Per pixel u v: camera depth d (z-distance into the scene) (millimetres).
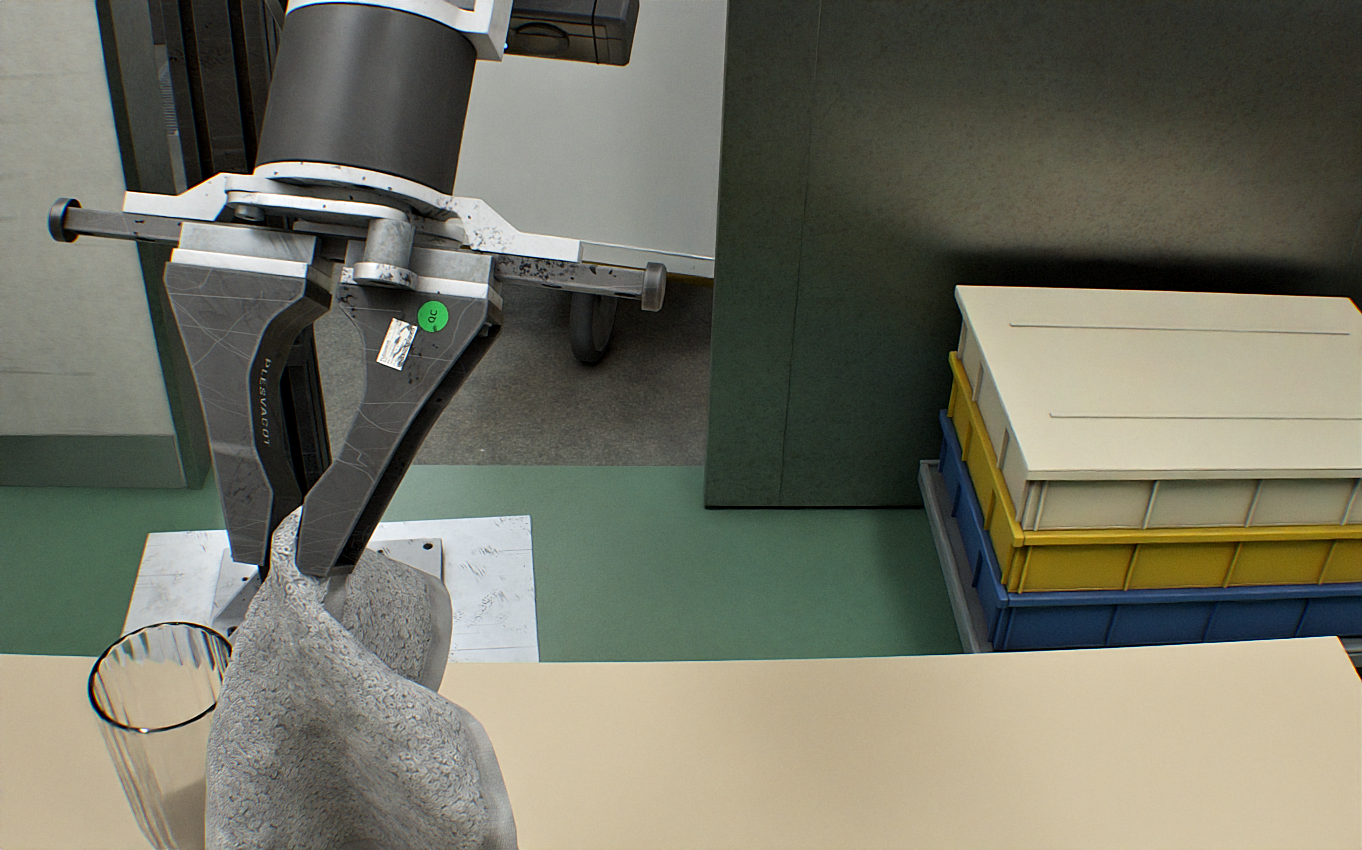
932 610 1874
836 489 2020
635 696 687
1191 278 1830
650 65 1910
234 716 368
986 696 694
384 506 375
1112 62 1639
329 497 353
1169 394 1567
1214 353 1648
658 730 669
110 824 599
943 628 1846
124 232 367
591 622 1833
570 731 666
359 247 360
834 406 1932
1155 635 1624
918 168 1720
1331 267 1826
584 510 2026
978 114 1678
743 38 1608
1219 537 1518
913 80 1648
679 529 1999
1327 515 1524
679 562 1939
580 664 704
